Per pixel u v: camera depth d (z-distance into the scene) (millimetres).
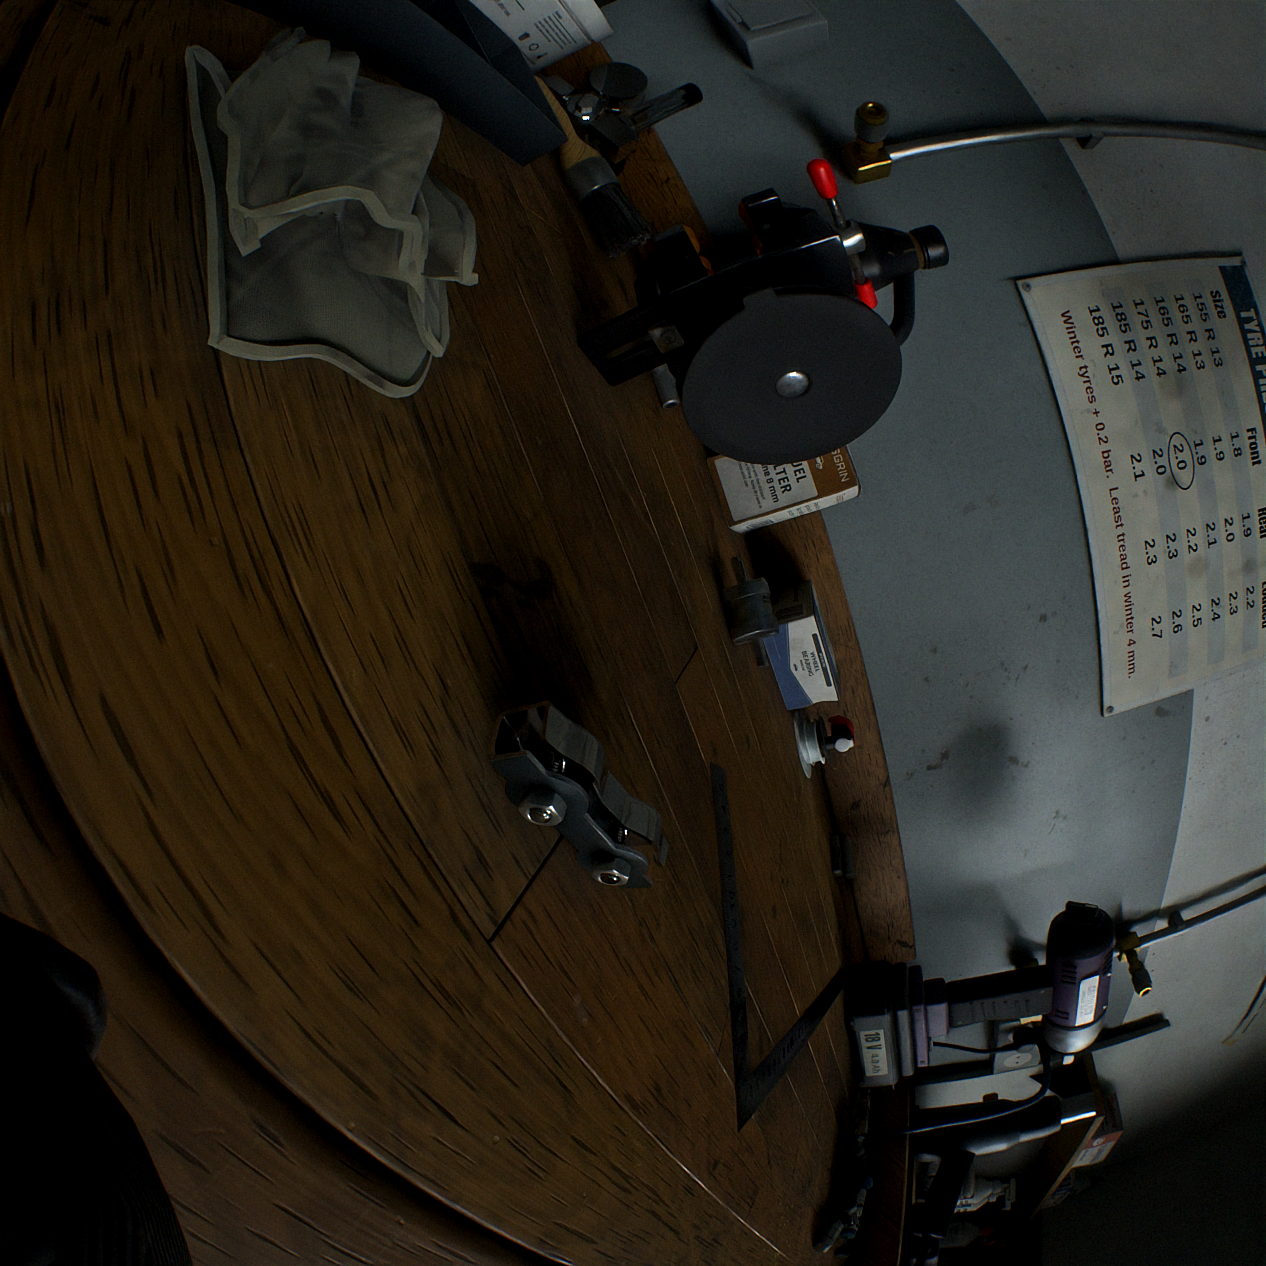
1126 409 327
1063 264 300
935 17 210
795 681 415
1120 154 216
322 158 56
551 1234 71
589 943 119
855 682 493
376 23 77
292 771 66
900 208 333
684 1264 101
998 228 309
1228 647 353
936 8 202
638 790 162
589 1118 97
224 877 52
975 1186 613
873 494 445
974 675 473
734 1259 126
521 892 104
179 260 52
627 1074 115
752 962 218
